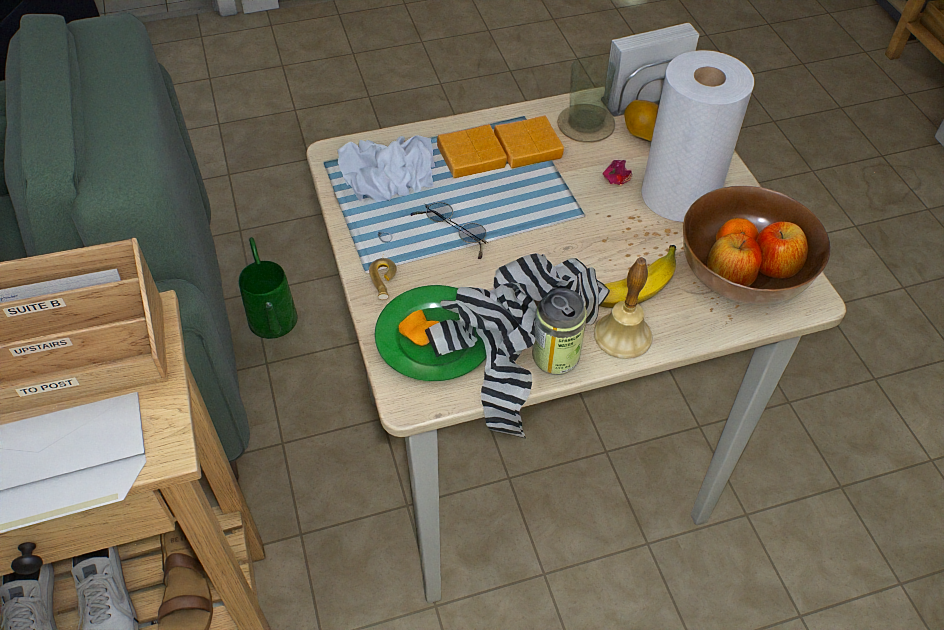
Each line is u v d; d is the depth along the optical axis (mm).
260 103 2758
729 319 1309
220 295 1915
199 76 2837
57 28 1604
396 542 1881
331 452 2012
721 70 1296
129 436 1105
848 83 2847
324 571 1841
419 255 1378
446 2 3102
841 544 1888
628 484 1970
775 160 2621
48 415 1123
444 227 1415
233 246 2392
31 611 1488
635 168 1506
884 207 2506
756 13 3079
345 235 1405
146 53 1659
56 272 1147
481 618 1784
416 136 1501
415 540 1884
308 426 2053
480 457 2007
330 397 2101
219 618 1553
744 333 1294
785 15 3074
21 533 1081
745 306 1325
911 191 2547
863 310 2278
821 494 1959
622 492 1958
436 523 1524
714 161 1335
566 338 1170
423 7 3082
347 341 2202
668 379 2142
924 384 2140
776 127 2712
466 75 2853
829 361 2179
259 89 2800
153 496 1105
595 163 1512
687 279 1356
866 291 2317
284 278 2116
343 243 1394
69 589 1582
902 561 1866
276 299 2112
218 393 1643
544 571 1845
